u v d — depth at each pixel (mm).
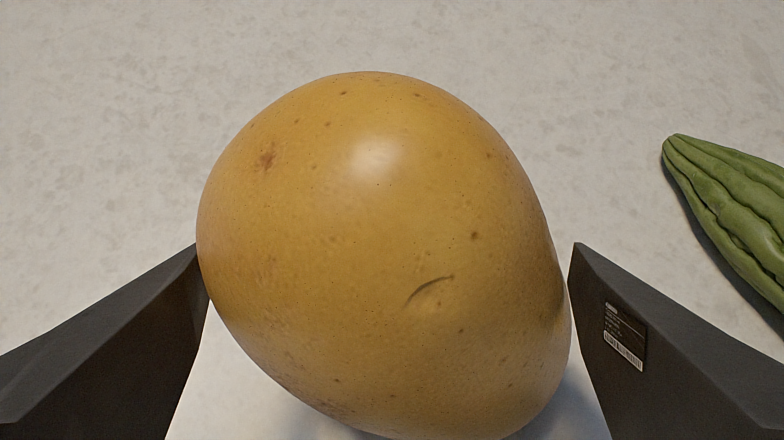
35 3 232
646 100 230
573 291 124
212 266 104
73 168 205
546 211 209
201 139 212
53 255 193
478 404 111
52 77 219
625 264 202
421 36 236
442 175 90
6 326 183
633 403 100
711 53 240
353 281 91
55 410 78
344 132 91
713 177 194
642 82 233
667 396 90
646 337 95
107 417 90
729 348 87
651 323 94
